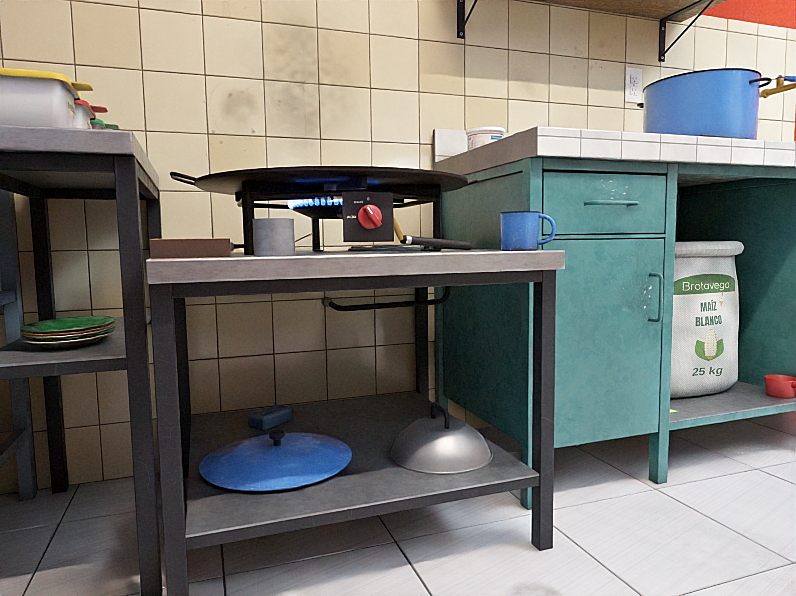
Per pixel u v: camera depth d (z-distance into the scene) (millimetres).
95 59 1396
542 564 1070
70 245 1413
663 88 1580
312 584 1019
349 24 1596
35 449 1426
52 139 839
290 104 1561
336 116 1606
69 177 1161
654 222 1334
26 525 1253
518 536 1173
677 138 1303
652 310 1355
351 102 1617
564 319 1272
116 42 1408
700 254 1548
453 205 1616
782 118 2183
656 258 1345
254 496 1022
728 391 1673
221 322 1550
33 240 1349
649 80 1957
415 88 1677
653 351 1367
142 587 962
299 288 910
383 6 1624
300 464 1098
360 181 1005
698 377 1594
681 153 1310
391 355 1726
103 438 1477
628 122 1943
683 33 1870
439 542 1155
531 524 1139
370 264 919
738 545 1126
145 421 941
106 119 1415
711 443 1688
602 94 1898
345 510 974
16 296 1333
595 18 1863
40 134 833
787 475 1453
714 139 1340
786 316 1650
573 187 1250
